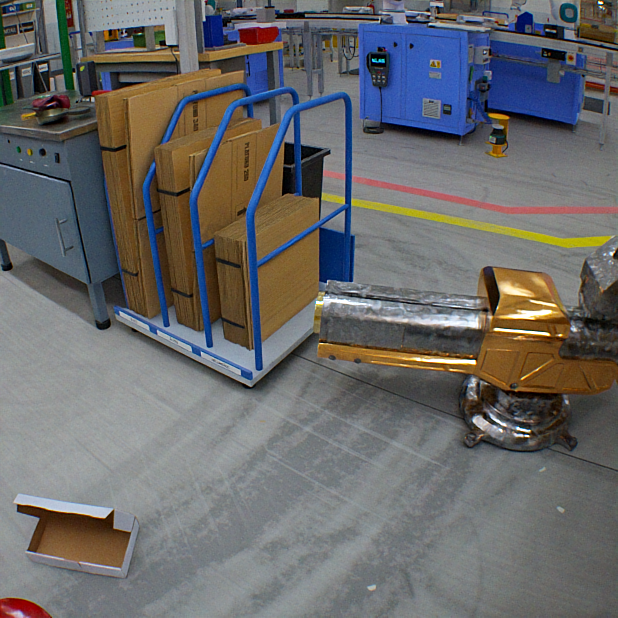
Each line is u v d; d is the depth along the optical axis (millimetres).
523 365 1200
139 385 1612
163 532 1111
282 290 1679
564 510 1013
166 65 2157
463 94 3606
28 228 1929
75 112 1655
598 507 989
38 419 1469
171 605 926
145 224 1645
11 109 2068
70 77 2466
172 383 1616
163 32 2669
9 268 2365
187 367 1685
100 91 2022
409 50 3733
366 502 1157
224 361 1542
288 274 1683
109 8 2230
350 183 1695
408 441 1325
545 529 979
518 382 1224
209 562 1032
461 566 945
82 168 1633
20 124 1721
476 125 4005
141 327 1774
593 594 774
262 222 1569
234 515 1154
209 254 1625
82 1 2330
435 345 1250
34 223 1875
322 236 1885
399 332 1271
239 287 1544
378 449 1312
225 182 1564
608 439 1182
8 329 1916
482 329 1211
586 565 851
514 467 1178
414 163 3419
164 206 1581
